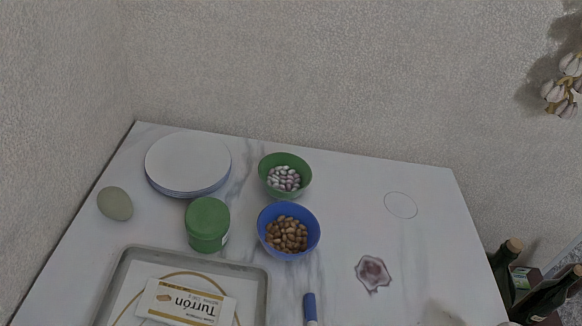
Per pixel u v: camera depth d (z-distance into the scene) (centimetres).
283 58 75.0
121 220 64.2
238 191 73.0
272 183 74.5
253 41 73.9
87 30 64.3
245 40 74.1
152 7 73.5
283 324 51.5
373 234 65.4
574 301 135.5
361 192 74.0
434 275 58.4
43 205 58.0
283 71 76.9
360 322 51.9
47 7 51.9
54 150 59.4
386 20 65.8
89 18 64.3
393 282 57.4
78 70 63.4
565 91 60.7
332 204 71.1
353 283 57.3
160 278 56.4
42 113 54.7
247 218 67.6
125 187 72.4
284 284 56.9
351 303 54.4
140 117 93.2
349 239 64.4
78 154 67.6
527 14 59.2
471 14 61.6
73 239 61.6
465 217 69.0
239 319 51.6
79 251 59.8
